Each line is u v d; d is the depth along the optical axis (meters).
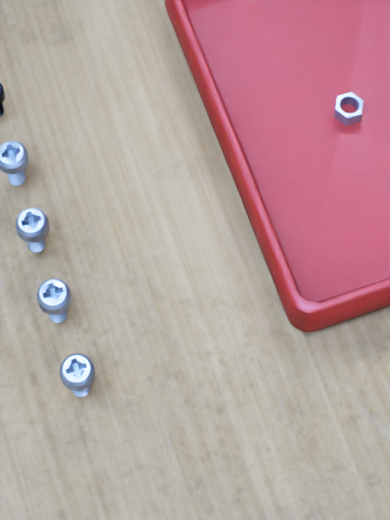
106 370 0.337
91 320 0.343
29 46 0.383
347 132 0.366
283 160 0.361
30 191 0.361
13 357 0.338
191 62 0.371
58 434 0.329
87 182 0.362
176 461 0.326
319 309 0.328
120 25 0.387
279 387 0.335
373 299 0.334
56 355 0.339
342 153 0.363
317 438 0.329
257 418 0.331
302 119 0.367
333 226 0.352
